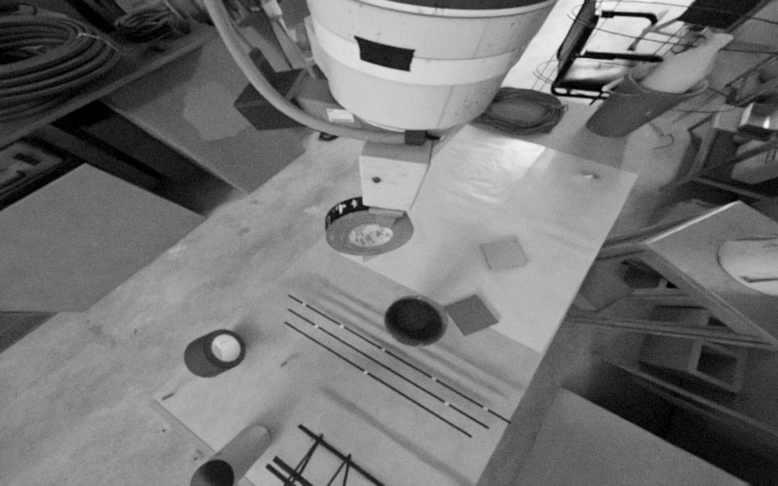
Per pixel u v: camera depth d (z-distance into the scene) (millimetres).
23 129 721
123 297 1304
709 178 1270
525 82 1990
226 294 1287
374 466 438
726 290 523
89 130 1106
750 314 500
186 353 437
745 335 518
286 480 410
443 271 597
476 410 469
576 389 1033
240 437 429
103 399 1091
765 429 551
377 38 73
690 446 879
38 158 918
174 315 1249
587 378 1049
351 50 82
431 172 740
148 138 1297
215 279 1328
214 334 483
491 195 692
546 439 925
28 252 992
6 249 941
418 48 74
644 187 1479
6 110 714
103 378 1130
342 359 519
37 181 955
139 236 1271
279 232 1446
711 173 1273
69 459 999
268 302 582
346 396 489
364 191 176
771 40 2042
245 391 500
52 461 998
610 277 1002
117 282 1317
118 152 1622
